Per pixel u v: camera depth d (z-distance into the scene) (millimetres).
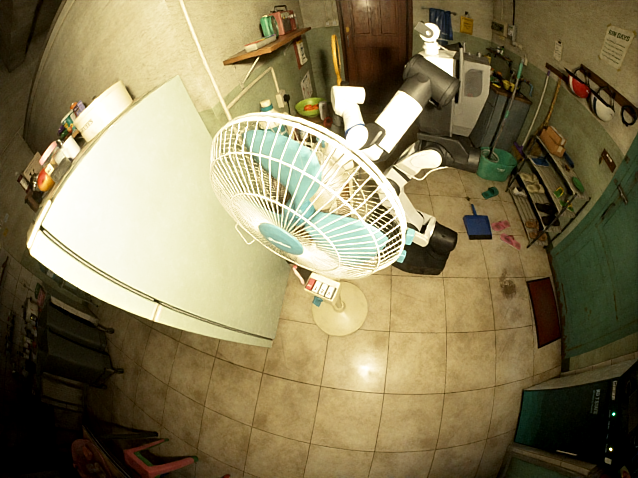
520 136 1492
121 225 359
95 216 291
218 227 731
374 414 951
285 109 1214
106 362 1112
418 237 1214
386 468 716
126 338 1417
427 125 674
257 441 922
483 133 1693
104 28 243
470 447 637
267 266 1164
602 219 502
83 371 815
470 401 839
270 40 636
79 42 224
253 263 1005
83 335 1030
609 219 421
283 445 900
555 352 746
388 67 2326
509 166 1500
